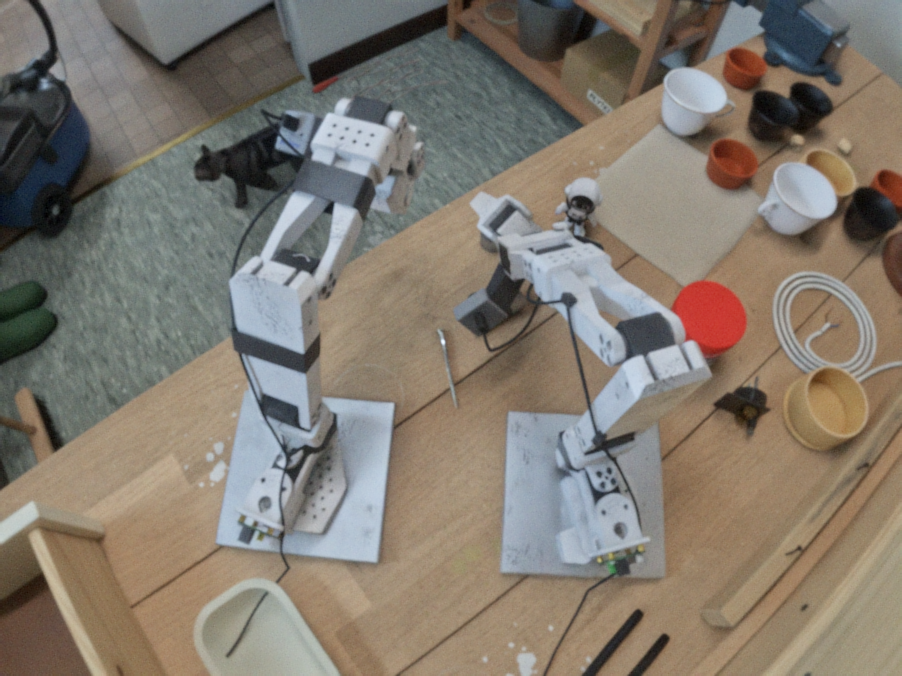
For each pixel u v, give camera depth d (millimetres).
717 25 1474
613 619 508
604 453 449
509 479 549
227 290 1632
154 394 595
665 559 532
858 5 1119
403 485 561
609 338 339
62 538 459
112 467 559
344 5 1819
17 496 539
